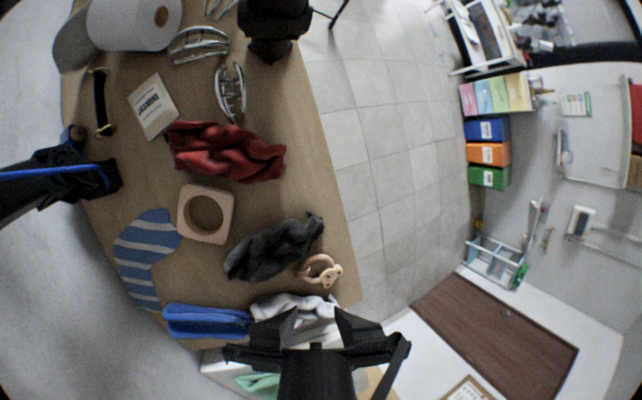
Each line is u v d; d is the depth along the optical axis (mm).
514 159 1306
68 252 112
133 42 108
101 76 124
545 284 984
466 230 1971
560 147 706
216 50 201
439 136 1460
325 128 1140
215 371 279
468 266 2071
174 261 248
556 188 871
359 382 499
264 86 240
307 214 284
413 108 1311
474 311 1398
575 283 589
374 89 1177
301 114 267
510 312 1102
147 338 204
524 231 1318
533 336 689
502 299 1308
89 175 118
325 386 69
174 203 234
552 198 930
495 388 520
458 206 1774
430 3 1130
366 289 1568
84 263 140
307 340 369
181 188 213
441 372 954
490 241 1861
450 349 1137
